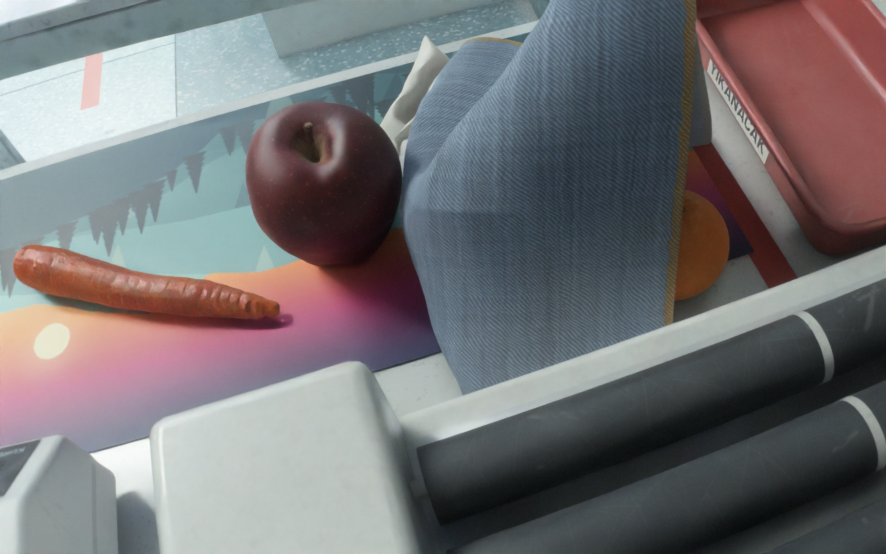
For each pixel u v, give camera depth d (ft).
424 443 1.043
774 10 1.793
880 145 1.528
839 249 1.340
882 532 0.806
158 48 6.366
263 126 1.251
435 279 1.242
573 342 1.233
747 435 1.026
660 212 1.157
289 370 1.294
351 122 1.239
